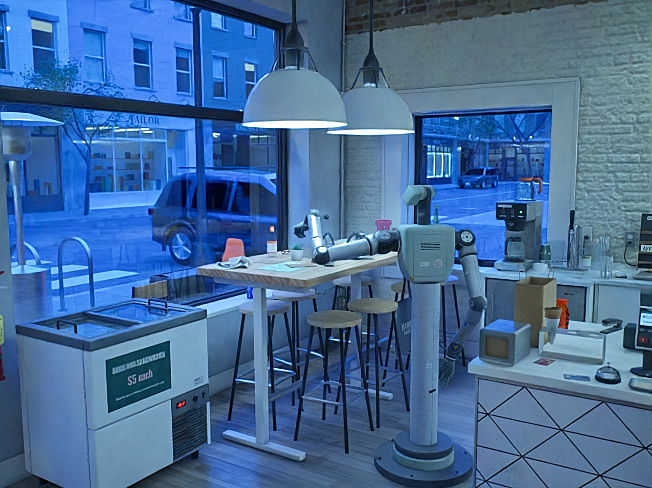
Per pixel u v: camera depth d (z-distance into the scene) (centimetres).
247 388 466.1
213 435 384.9
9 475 325.2
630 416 205.6
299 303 539.0
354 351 450.4
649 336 217.8
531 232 443.0
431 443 338.1
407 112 390.2
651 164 449.1
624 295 395.3
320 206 556.7
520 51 489.5
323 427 396.0
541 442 222.7
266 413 362.6
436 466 329.9
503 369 225.1
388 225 525.1
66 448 302.5
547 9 475.1
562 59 473.5
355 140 578.0
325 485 324.3
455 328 545.1
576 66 468.7
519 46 489.6
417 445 338.4
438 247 325.5
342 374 360.9
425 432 336.6
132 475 309.8
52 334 298.0
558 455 220.0
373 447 367.6
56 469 309.2
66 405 298.6
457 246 337.4
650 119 445.6
